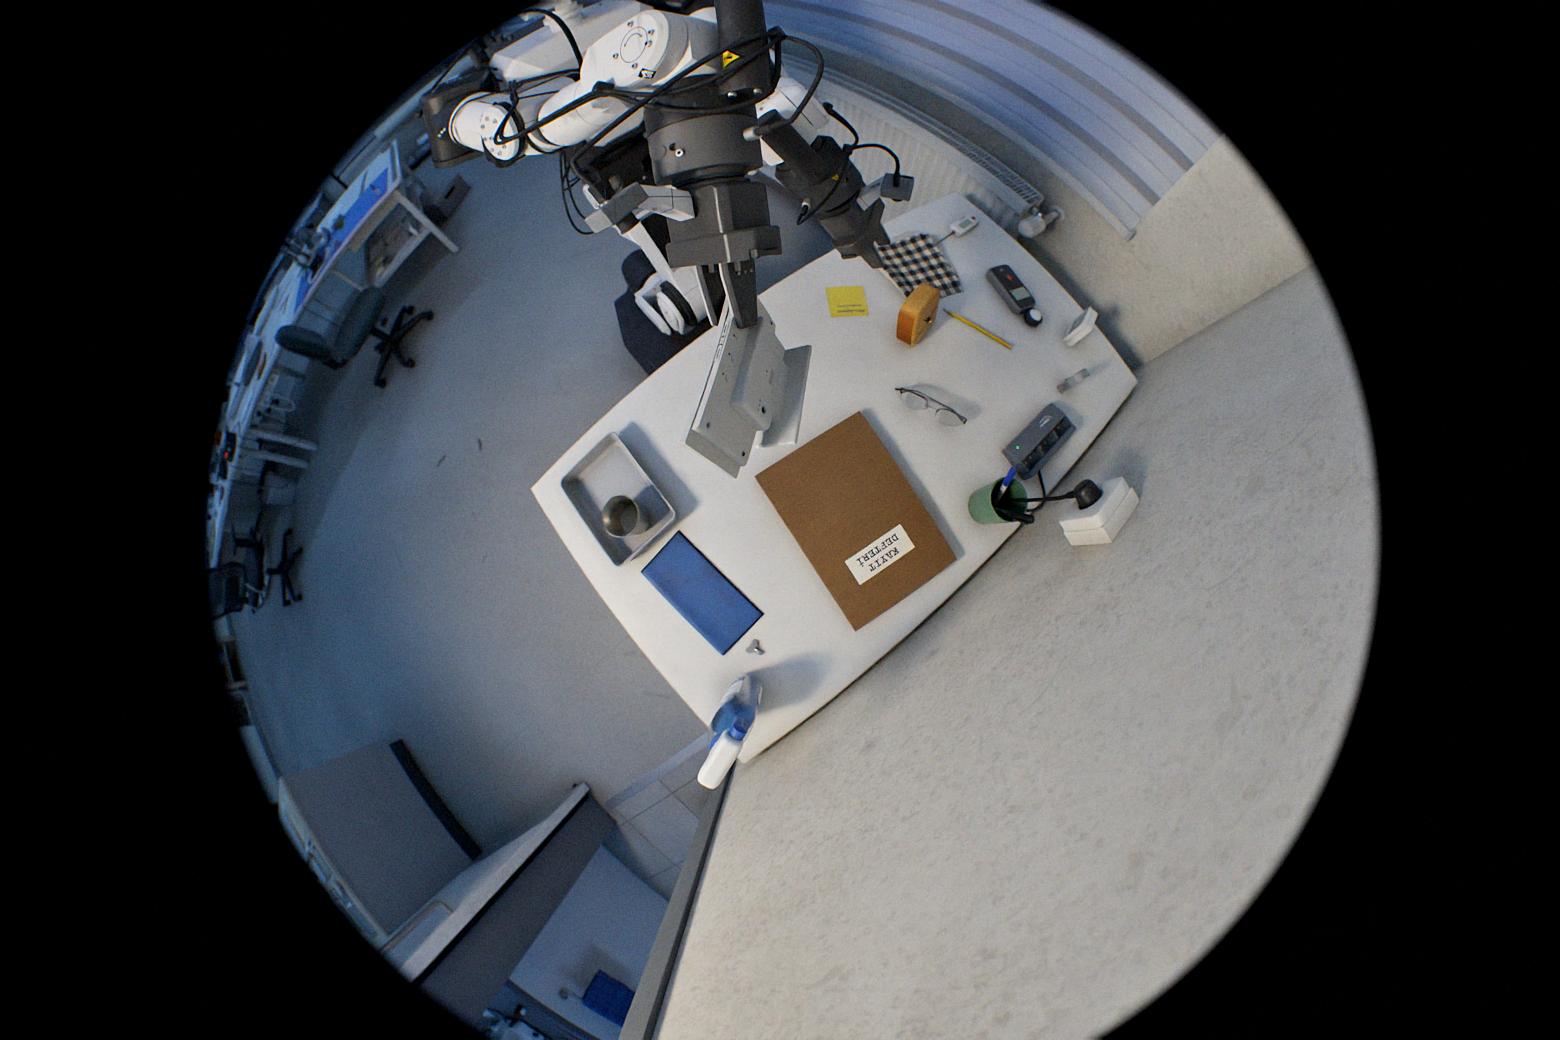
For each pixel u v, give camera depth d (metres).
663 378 0.671
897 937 0.168
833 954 0.179
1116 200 0.498
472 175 1.566
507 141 0.160
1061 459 0.662
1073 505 0.458
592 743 1.362
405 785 1.163
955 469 0.661
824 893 0.251
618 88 0.148
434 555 1.405
